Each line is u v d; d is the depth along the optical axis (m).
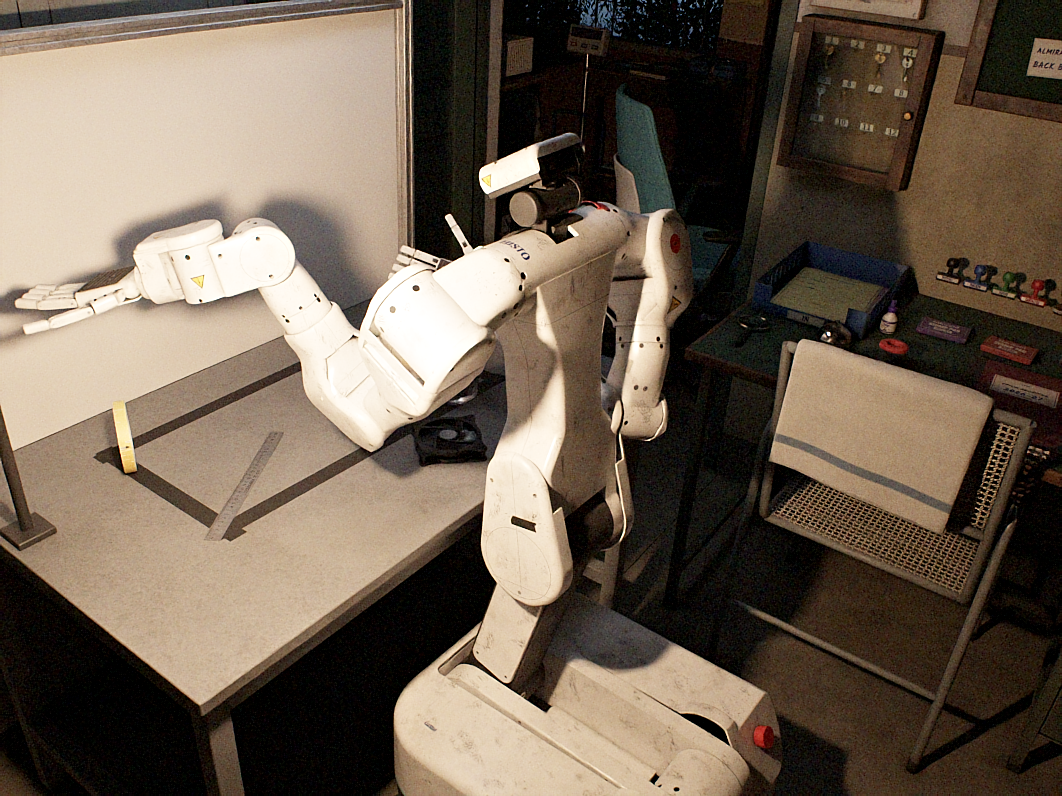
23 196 1.435
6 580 1.722
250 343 1.926
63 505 1.444
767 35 4.724
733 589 2.485
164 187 1.636
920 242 2.332
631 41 5.173
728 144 5.038
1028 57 2.023
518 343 1.295
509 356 1.328
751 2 4.665
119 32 1.448
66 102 1.440
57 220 1.494
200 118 1.648
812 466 1.846
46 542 1.365
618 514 1.497
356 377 1.362
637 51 5.129
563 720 1.740
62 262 1.526
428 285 1.131
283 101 1.785
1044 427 1.759
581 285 1.276
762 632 2.347
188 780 1.881
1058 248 2.153
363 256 2.116
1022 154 2.120
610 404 1.438
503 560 1.428
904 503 1.748
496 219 3.634
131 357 1.699
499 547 1.422
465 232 3.139
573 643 1.760
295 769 1.921
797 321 2.168
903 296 2.349
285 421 1.694
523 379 1.329
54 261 1.514
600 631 1.791
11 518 1.409
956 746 2.056
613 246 1.322
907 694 2.186
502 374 1.893
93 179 1.521
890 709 2.143
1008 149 2.133
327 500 1.494
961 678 2.238
